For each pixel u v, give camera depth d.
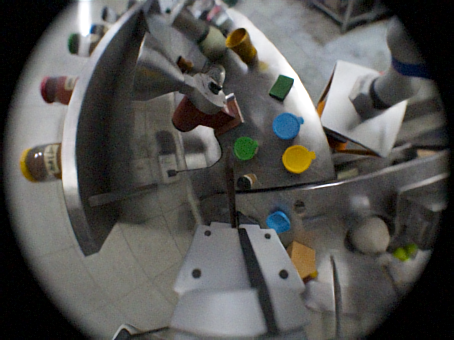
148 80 0.121
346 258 0.175
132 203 0.308
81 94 0.077
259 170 0.424
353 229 0.156
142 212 0.328
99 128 0.186
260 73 0.338
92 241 0.068
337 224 0.224
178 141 0.562
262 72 0.332
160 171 0.420
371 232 0.100
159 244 0.331
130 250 0.233
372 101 0.127
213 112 0.306
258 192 0.446
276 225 0.386
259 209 0.447
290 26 0.568
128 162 0.332
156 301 0.186
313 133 0.268
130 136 0.352
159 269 0.279
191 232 0.473
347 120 0.253
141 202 0.338
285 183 0.356
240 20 0.300
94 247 0.066
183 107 0.297
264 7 0.599
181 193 0.502
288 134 0.277
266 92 0.345
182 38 0.728
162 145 0.478
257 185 0.439
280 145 0.352
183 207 0.487
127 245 0.233
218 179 0.602
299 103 0.277
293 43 0.650
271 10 0.576
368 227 0.115
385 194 0.112
